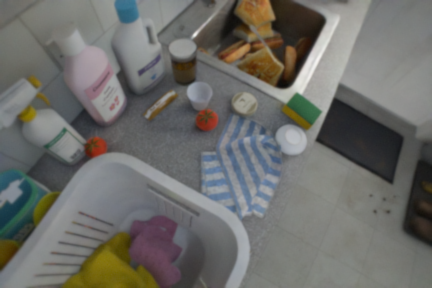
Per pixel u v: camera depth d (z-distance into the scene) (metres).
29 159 0.563
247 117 0.674
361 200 1.520
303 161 0.635
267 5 0.932
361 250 1.391
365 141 1.696
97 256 0.437
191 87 0.643
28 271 0.340
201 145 0.636
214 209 0.377
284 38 1.054
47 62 0.482
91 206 0.425
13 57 0.415
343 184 1.559
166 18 0.787
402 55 1.440
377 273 1.340
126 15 0.471
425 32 1.275
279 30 1.054
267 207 0.577
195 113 0.673
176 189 0.386
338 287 1.301
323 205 1.495
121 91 0.616
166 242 0.495
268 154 0.604
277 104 0.701
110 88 0.556
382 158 1.648
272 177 0.605
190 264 0.517
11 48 0.405
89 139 0.585
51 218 0.353
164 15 0.768
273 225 0.564
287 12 0.965
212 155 0.616
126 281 0.434
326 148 1.659
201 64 0.745
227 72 0.732
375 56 1.546
